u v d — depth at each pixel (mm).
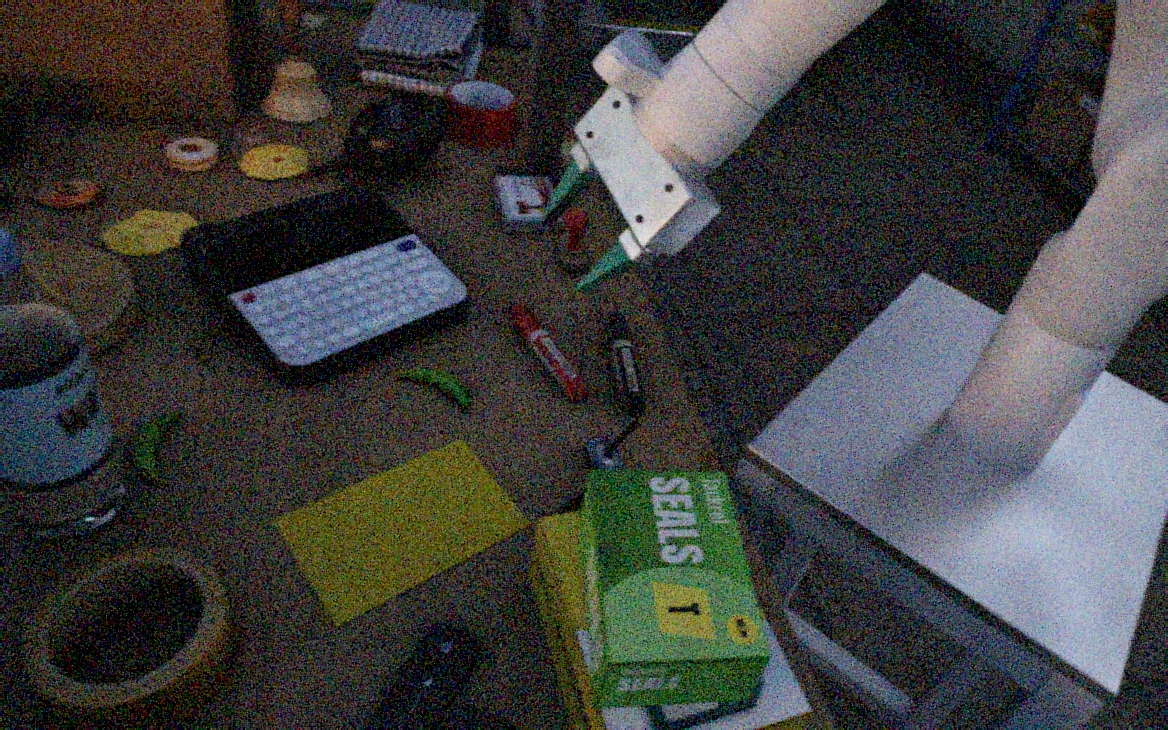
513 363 750
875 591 1686
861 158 3328
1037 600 626
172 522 556
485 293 818
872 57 4368
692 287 2378
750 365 2163
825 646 1323
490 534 603
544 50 911
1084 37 3248
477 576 576
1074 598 635
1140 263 602
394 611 542
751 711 469
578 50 3570
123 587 487
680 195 550
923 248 2857
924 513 672
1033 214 3275
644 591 458
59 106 888
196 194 841
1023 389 691
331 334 687
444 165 988
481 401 705
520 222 904
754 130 3313
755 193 2901
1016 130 3577
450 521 604
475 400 705
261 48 1123
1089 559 671
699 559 483
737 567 484
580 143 627
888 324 872
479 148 1037
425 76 1112
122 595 490
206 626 461
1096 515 713
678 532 495
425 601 553
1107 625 622
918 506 676
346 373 696
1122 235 594
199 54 900
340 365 688
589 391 743
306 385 672
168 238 773
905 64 4399
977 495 701
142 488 570
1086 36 3240
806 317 2385
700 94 533
